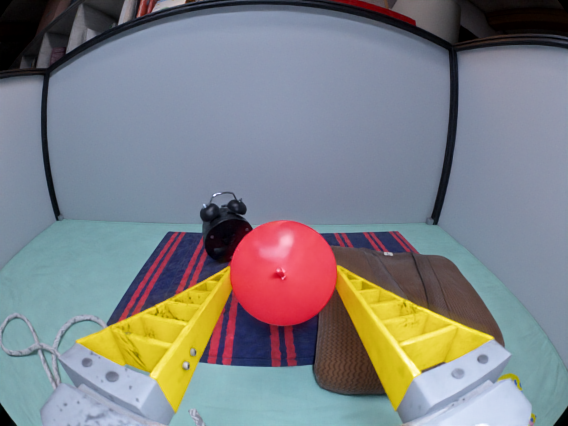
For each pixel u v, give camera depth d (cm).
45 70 24.6
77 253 34.2
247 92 41.8
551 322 10.7
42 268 25.4
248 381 18.5
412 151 49.0
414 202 54.9
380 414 13.7
